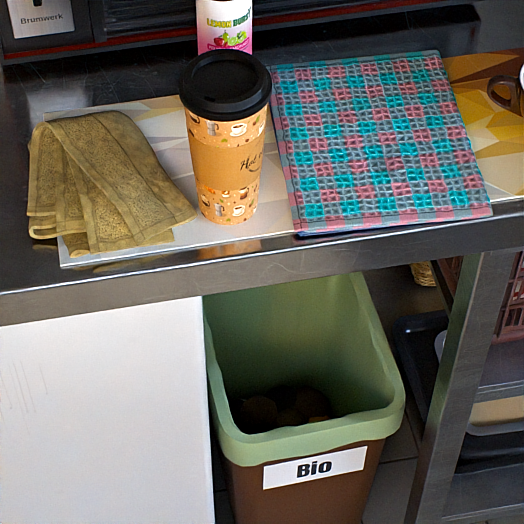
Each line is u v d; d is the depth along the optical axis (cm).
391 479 192.0
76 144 110.4
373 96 117.3
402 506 188.8
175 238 107.0
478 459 171.1
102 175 107.7
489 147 113.4
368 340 161.5
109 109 118.3
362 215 107.1
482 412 175.5
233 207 105.5
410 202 108.0
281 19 124.1
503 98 114.1
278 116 115.8
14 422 128.8
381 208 107.6
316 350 186.5
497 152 113.0
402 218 106.9
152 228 105.6
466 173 110.1
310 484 164.2
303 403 188.2
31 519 147.0
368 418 150.4
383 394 157.7
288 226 107.6
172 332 120.7
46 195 108.4
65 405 127.9
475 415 175.2
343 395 181.0
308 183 109.9
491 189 109.9
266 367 187.7
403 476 192.3
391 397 152.8
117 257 105.9
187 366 126.2
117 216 105.8
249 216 107.9
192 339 122.4
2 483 138.7
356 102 116.8
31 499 143.0
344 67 120.2
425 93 117.4
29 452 134.3
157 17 120.2
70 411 129.0
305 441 150.4
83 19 119.7
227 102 94.7
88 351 120.7
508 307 135.3
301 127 114.7
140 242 105.2
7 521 146.3
